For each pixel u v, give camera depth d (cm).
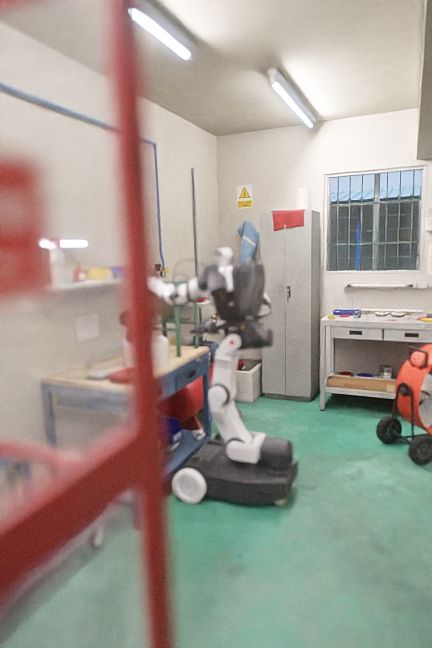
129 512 254.2
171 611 98.2
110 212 300.3
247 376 423.0
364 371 433.4
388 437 330.2
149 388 87.0
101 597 192.3
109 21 73.2
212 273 233.0
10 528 57.0
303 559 211.7
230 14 216.8
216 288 230.6
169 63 271.6
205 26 227.7
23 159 57.0
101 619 180.8
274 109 369.4
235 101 346.1
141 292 82.2
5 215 54.8
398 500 257.8
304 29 234.2
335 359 442.8
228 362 258.9
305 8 213.4
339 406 410.1
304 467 299.5
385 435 330.7
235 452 263.8
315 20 225.1
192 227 412.6
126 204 77.8
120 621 179.5
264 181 441.0
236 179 452.1
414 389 301.3
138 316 81.6
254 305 247.9
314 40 247.1
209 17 219.0
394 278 408.3
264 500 251.6
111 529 239.1
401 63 282.6
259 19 222.4
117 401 235.4
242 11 214.4
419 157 376.8
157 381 88.7
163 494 92.8
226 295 246.7
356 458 309.8
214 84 308.8
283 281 409.4
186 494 262.4
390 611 180.3
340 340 437.6
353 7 213.9
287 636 170.3
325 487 274.0
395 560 209.2
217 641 169.0
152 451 88.0
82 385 235.4
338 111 380.5
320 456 314.3
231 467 268.1
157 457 89.9
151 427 87.3
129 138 76.4
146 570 90.6
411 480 278.9
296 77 300.6
